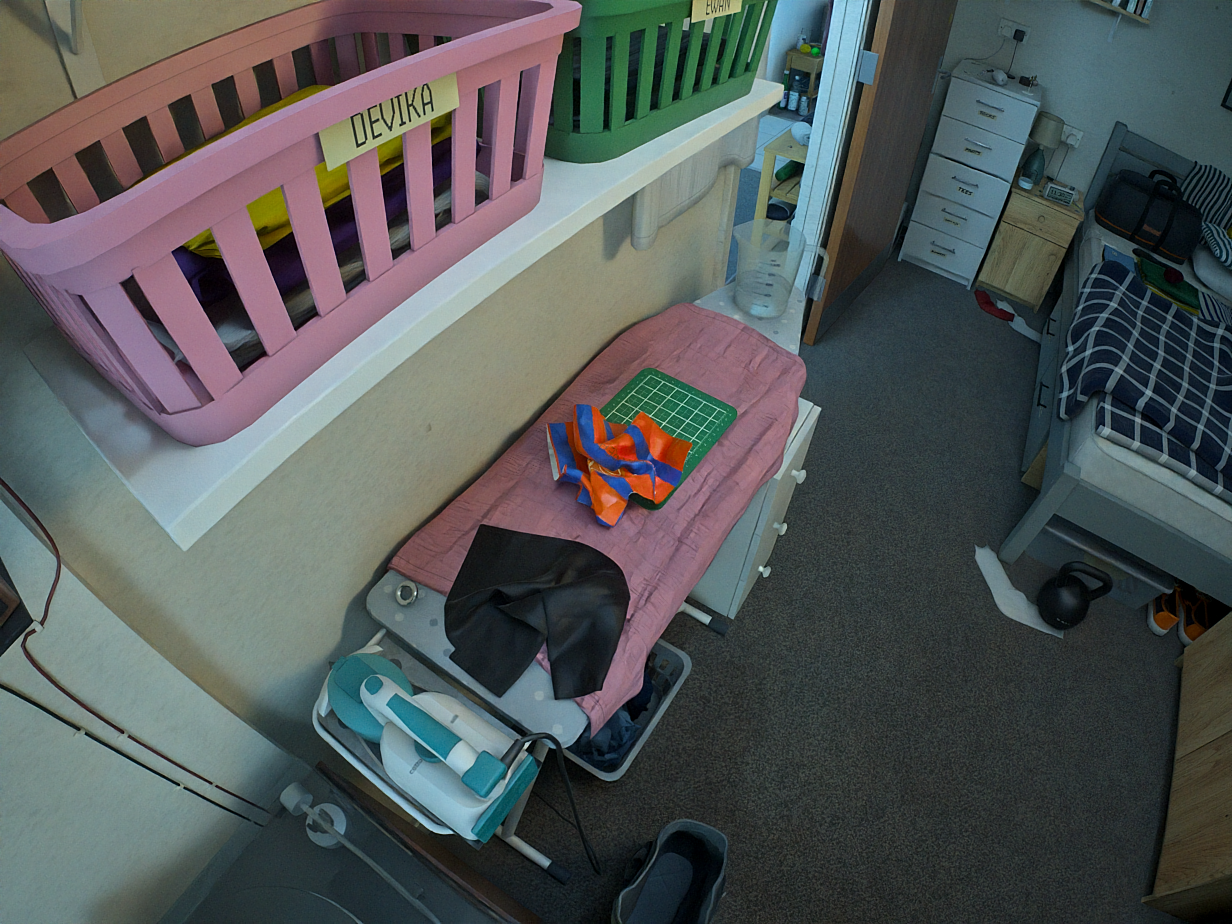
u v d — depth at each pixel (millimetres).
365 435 690
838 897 1249
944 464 2117
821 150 1945
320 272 275
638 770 1452
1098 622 1704
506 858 1302
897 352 2509
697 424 965
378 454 723
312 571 697
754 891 1265
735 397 1010
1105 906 1161
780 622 1721
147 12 296
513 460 909
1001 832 1322
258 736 665
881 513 1973
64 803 425
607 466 863
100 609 423
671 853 1319
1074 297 2202
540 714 678
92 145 311
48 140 269
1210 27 1736
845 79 1740
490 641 731
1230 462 1339
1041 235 2520
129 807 504
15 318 311
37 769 392
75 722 423
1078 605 1599
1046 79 2346
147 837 537
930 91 2196
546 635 720
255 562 610
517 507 859
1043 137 2331
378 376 322
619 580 776
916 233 2831
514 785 579
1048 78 2338
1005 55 2387
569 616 732
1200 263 2113
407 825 962
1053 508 1625
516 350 886
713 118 542
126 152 318
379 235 298
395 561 789
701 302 1178
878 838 1336
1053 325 2418
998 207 2485
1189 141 2098
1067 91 2322
